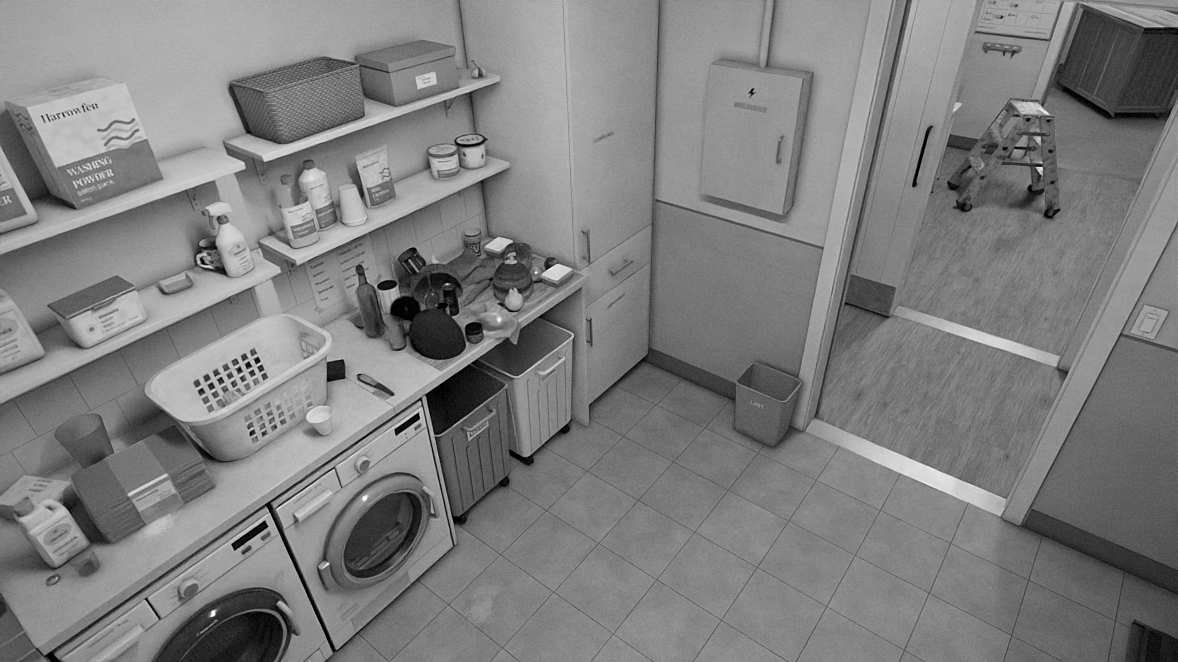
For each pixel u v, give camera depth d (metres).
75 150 1.757
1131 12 7.042
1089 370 2.492
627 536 2.996
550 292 2.909
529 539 2.998
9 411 1.993
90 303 1.884
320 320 2.749
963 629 2.598
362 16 2.447
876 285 4.231
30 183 1.852
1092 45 7.312
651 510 3.109
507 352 3.608
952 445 3.381
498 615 2.705
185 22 2.013
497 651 2.584
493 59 2.779
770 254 3.121
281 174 2.413
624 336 3.631
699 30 2.821
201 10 2.035
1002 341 4.056
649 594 2.762
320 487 2.227
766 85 2.652
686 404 3.686
